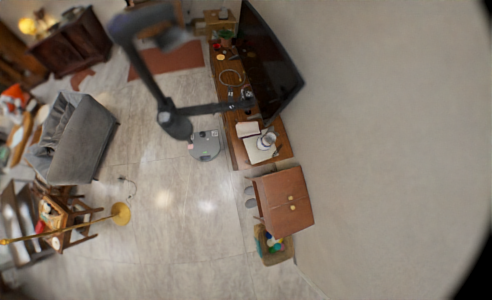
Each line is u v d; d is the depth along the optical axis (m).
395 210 0.282
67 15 1.236
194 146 1.415
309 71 0.737
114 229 1.161
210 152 1.396
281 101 0.747
